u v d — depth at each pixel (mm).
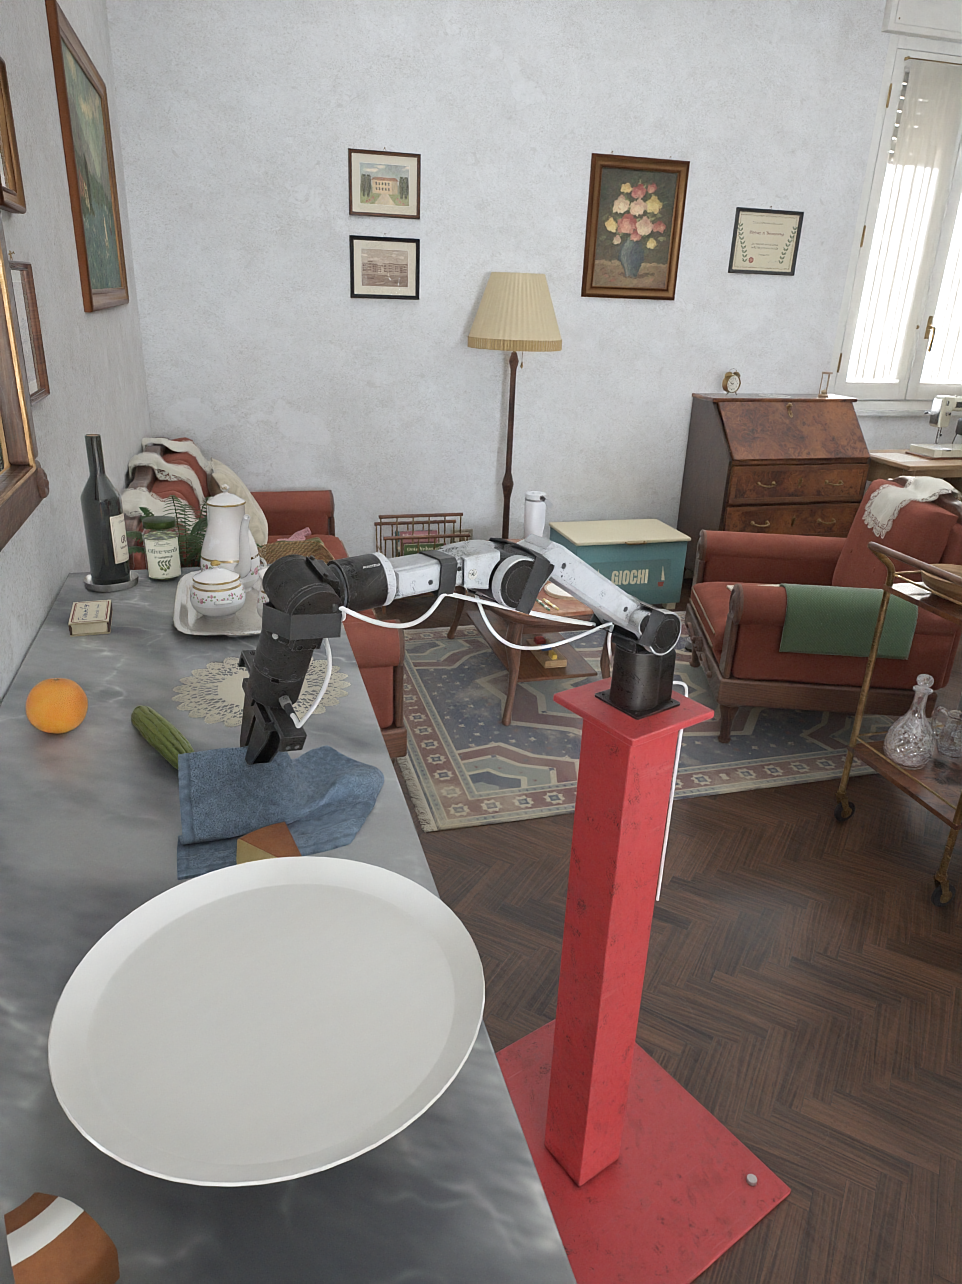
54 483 1740
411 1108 534
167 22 3364
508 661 3121
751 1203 1519
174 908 699
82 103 2453
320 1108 539
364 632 2422
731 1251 1453
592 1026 1404
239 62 3475
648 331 4350
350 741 1173
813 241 4408
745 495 4317
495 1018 1901
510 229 3991
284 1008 612
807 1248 1463
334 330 3948
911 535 2879
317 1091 550
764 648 2913
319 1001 620
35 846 933
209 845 939
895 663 2896
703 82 3979
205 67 3451
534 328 3776
